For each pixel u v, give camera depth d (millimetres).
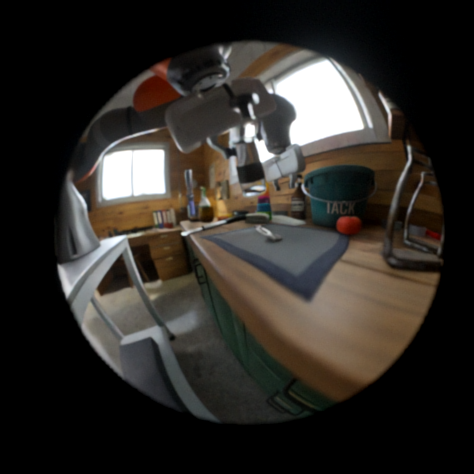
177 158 1675
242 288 89
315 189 329
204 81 87
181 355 512
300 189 507
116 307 737
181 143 129
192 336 685
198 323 815
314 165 522
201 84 91
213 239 240
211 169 1699
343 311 55
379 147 255
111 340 355
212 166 1646
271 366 156
